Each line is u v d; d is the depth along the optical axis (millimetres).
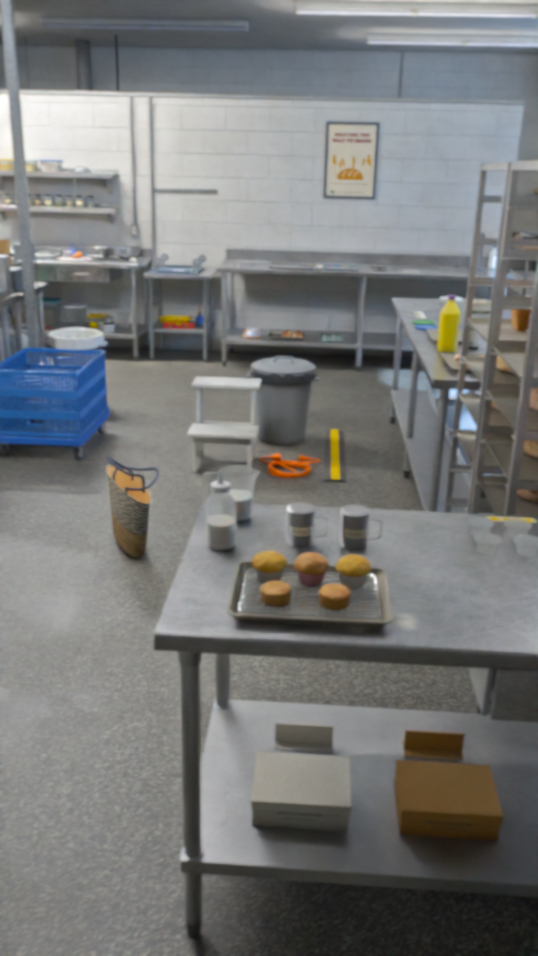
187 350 8227
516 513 2659
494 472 3016
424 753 2215
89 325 8011
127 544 3816
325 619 1621
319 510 2203
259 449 5375
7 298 5358
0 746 2581
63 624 3274
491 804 1934
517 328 3130
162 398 6501
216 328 8167
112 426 5773
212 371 7404
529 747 2251
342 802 1928
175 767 2510
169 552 3908
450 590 1798
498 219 7645
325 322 8079
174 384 6929
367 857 1876
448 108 7344
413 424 4810
